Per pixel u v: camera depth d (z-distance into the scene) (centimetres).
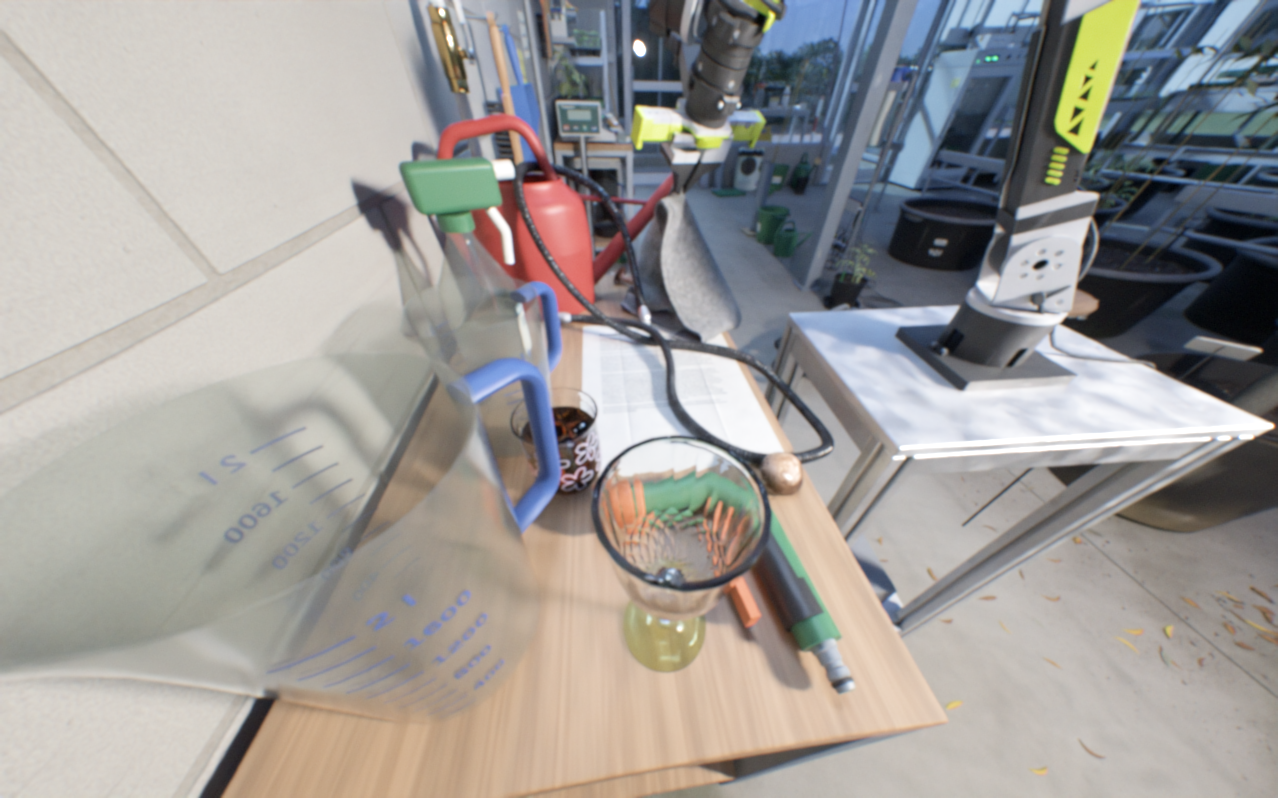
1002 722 88.5
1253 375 126.2
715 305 63.1
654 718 24.5
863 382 47.0
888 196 490.5
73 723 18.5
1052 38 33.5
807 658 27.2
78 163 20.1
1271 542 125.6
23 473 17.4
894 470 41.3
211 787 23.6
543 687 25.7
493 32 82.9
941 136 471.1
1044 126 34.6
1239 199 208.0
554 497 37.3
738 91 42.9
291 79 33.7
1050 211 38.1
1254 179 421.5
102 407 19.8
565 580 31.1
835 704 25.3
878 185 541.3
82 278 19.6
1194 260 212.1
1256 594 113.1
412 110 55.0
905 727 24.6
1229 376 129.0
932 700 25.7
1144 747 86.9
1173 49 474.5
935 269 299.2
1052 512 57.5
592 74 438.1
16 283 17.7
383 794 22.1
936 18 458.1
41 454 17.9
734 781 69.2
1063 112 33.8
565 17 290.9
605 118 288.0
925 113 486.0
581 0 400.8
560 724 24.3
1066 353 51.4
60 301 18.8
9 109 18.4
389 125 48.4
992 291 46.6
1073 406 44.0
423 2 63.1
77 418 18.9
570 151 235.3
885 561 116.3
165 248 23.0
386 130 47.6
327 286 35.0
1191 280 190.8
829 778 80.4
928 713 25.2
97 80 21.3
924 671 95.1
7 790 16.9
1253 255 210.8
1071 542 123.1
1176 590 112.9
